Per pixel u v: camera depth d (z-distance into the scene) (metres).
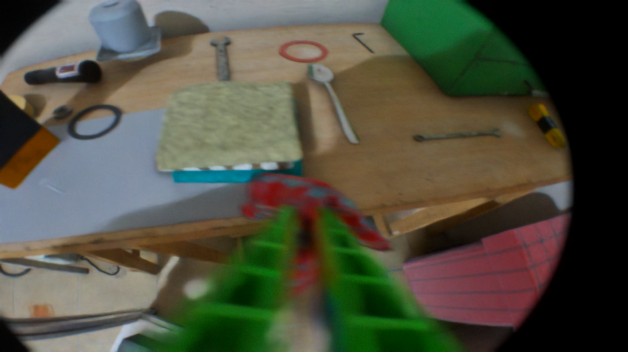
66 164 0.329
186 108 0.310
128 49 0.369
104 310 0.935
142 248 0.480
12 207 0.299
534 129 0.351
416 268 0.810
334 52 0.442
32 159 0.319
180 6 0.438
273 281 0.053
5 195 0.308
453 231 1.008
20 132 0.288
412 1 0.380
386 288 0.052
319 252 0.081
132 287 0.981
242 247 1.036
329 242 0.073
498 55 0.293
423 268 0.770
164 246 0.550
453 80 0.359
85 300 0.953
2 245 0.275
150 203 0.298
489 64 0.311
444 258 0.665
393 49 0.449
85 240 0.279
